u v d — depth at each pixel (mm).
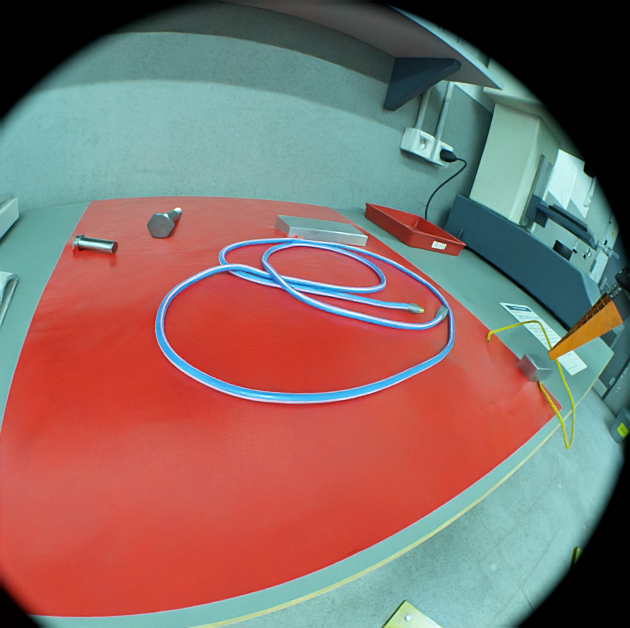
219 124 549
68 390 187
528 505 1097
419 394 257
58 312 246
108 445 166
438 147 687
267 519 154
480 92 621
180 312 281
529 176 615
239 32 404
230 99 516
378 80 561
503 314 476
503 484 1195
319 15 369
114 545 122
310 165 685
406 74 509
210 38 397
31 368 191
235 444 188
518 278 668
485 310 462
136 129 488
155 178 579
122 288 294
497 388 290
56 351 211
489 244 736
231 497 161
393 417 231
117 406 189
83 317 249
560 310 559
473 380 291
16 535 103
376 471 190
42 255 327
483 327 402
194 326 269
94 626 86
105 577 108
